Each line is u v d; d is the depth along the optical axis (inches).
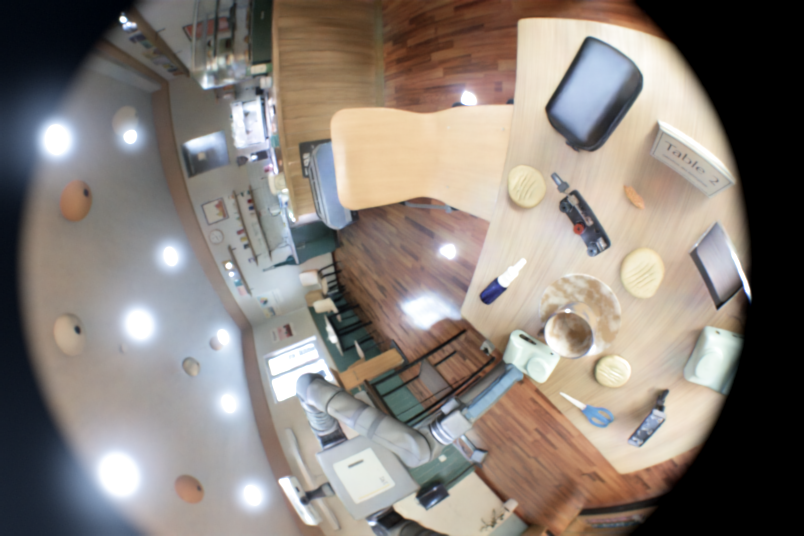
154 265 66.15
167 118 66.22
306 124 52.72
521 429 49.82
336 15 33.67
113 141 30.09
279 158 61.97
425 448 12.35
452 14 24.40
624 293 6.84
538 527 34.35
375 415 15.64
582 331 9.14
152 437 25.41
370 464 21.71
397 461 22.17
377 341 162.34
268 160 121.99
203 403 65.78
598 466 20.94
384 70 52.45
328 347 167.07
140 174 56.00
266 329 180.00
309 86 46.08
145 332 47.07
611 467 16.93
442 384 53.39
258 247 150.51
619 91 2.82
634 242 5.87
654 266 4.76
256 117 93.27
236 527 24.67
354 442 24.34
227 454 57.62
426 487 78.99
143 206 60.30
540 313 11.99
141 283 52.88
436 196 34.04
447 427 12.09
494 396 11.92
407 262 84.72
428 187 33.93
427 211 64.01
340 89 50.89
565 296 10.31
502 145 20.52
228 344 133.24
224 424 72.27
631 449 4.42
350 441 24.44
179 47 30.30
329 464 21.29
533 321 13.34
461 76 33.95
